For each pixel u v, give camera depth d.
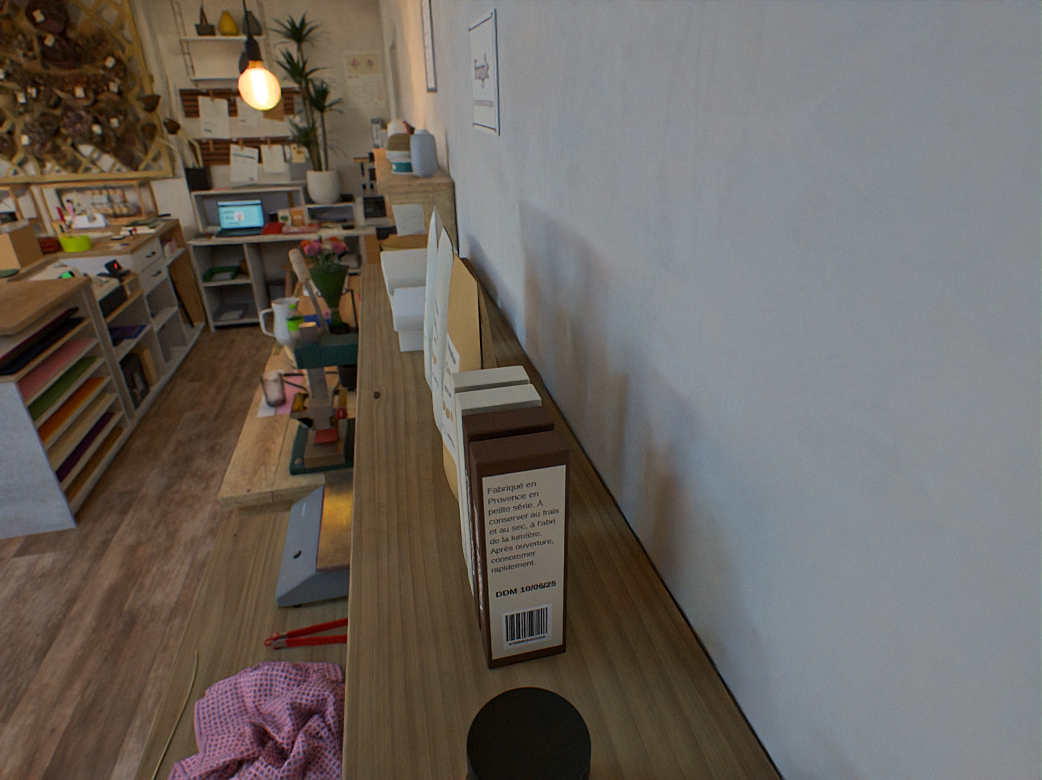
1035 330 0.163
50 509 2.754
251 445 1.731
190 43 4.713
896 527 0.218
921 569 0.209
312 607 1.180
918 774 0.221
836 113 0.223
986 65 0.167
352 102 5.127
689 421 0.367
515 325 0.864
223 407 3.889
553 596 0.353
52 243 3.686
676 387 0.379
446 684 0.359
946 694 0.204
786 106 0.249
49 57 4.218
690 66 0.320
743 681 0.339
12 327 2.521
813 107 0.234
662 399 0.402
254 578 1.253
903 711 0.224
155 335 4.021
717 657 0.366
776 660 0.304
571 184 0.540
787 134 0.251
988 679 0.188
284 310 2.345
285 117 5.071
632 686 0.356
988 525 0.182
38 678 2.091
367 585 0.433
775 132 0.258
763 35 0.259
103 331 3.342
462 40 1.036
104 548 2.689
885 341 0.213
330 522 1.248
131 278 3.738
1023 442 0.169
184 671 1.053
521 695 0.283
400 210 1.725
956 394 0.188
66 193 4.802
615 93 0.421
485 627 0.352
